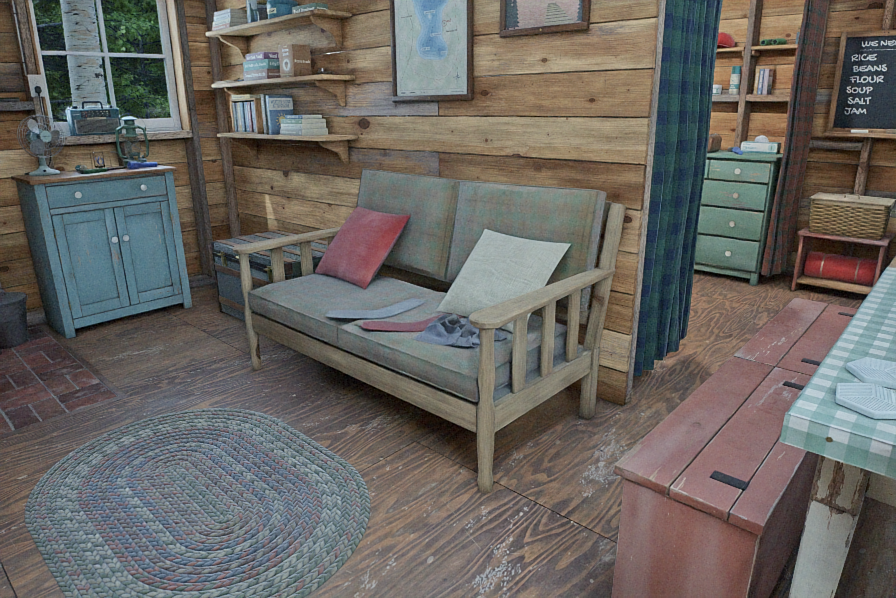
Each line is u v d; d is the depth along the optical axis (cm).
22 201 313.4
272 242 266.4
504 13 230.5
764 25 403.0
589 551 160.3
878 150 375.4
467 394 179.9
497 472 196.4
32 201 297.4
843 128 372.0
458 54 251.8
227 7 367.0
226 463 202.1
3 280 332.2
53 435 219.4
